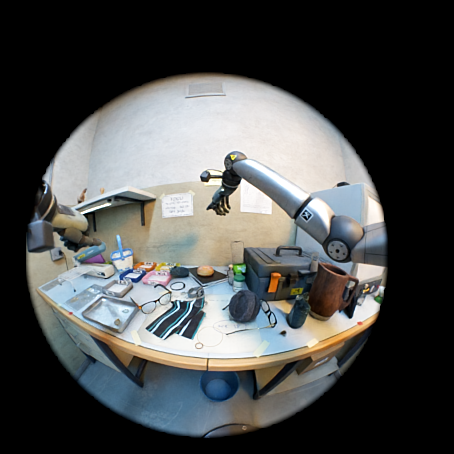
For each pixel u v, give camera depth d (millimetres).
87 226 168
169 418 354
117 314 330
